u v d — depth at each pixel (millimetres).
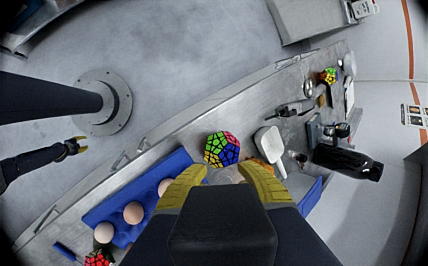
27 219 501
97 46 710
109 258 212
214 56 1162
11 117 124
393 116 621
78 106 454
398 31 561
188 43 1031
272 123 398
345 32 1109
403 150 422
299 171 547
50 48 509
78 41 621
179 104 1115
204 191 55
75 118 712
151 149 256
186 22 975
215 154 247
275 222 55
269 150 410
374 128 677
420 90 536
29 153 244
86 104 523
